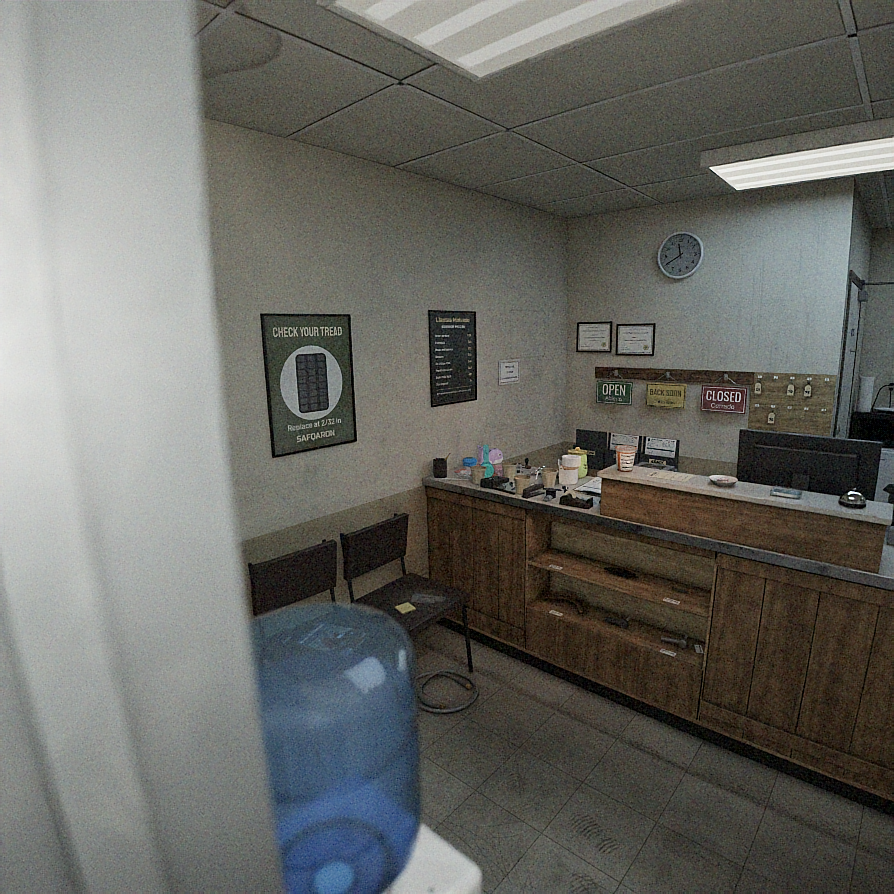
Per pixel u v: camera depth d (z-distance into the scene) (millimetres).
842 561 1766
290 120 2028
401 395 2898
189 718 313
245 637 336
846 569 1751
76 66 230
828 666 1857
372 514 2846
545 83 1769
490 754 2235
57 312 240
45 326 225
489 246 3299
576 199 3376
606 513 2353
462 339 3206
